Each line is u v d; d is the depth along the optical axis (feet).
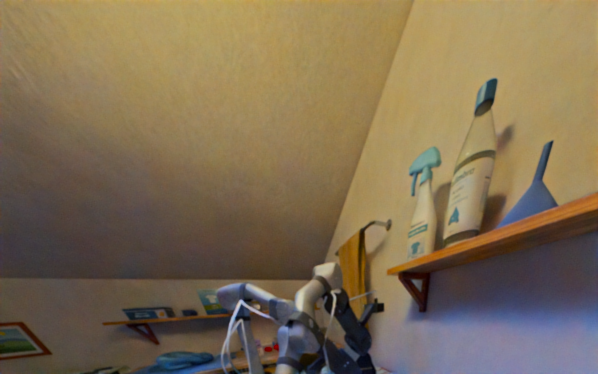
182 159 1.993
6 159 1.697
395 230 2.167
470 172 1.087
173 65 1.424
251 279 4.601
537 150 1.037
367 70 1.680
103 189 2.090
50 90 1.406
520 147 1.093
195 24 1.288
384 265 2.515
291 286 5.166
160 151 1.889
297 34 1.418
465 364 1.790
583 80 0.858
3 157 1.681
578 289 1.033
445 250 1.224
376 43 1.545
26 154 1.696
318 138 2.092
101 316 3.579
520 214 0.915
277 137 1.999
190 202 2.450
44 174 1.855
